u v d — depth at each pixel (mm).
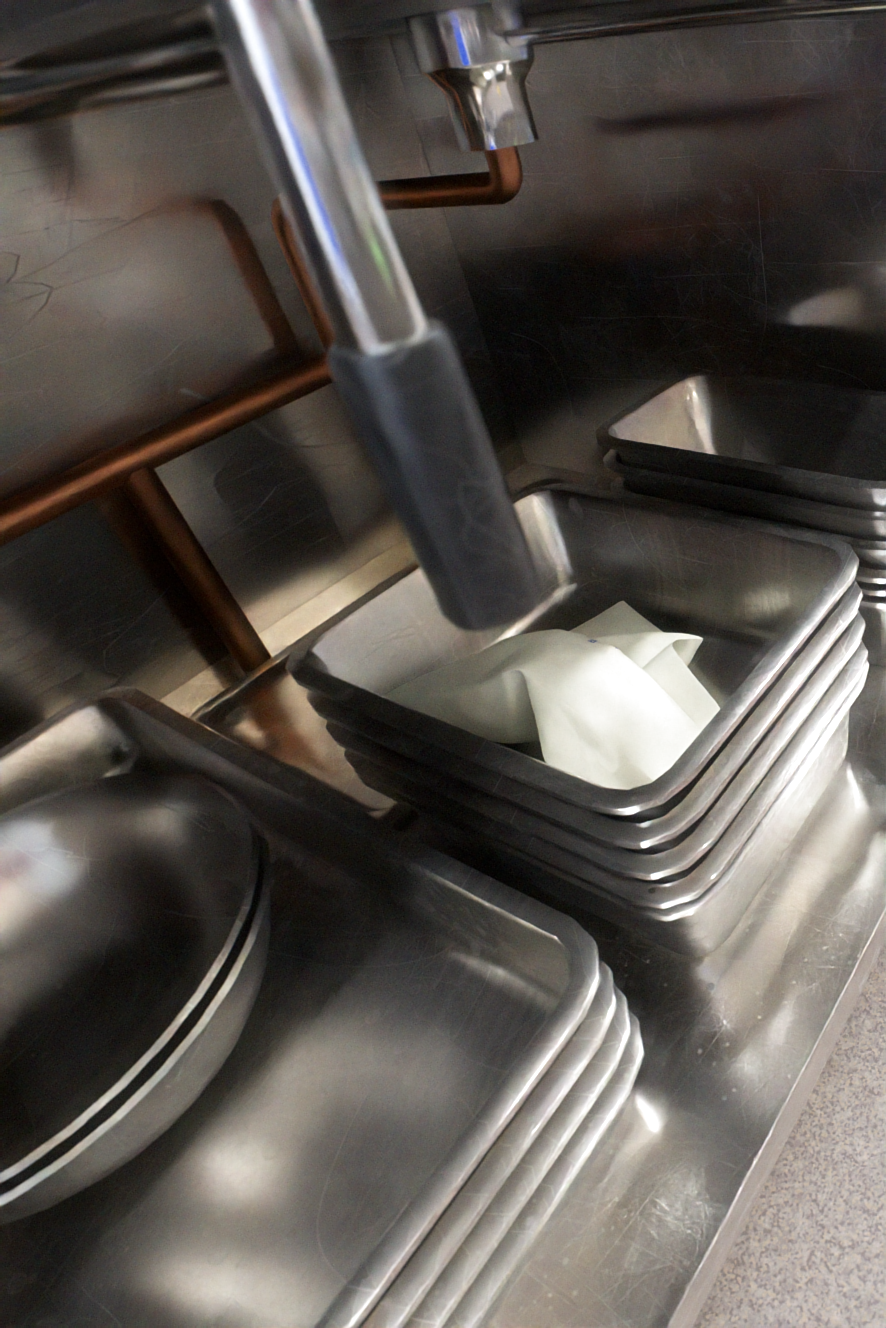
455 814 506
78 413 675
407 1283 299
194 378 758
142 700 557
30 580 666
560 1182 377
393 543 1002
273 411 835
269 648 845
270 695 780
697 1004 514
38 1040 401
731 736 477
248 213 768
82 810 442
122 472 668
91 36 121
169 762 574
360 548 962
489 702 504
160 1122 336
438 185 636
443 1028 422
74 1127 289
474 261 990
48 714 696
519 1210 347
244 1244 338
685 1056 487
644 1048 492
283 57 105
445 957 456
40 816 432
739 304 862
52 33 241
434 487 142
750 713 492
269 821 522
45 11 214
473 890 419
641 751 486
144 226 689
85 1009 416
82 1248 333
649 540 653
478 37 528
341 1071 404
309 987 443
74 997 421
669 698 514
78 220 642
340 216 118
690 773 415
